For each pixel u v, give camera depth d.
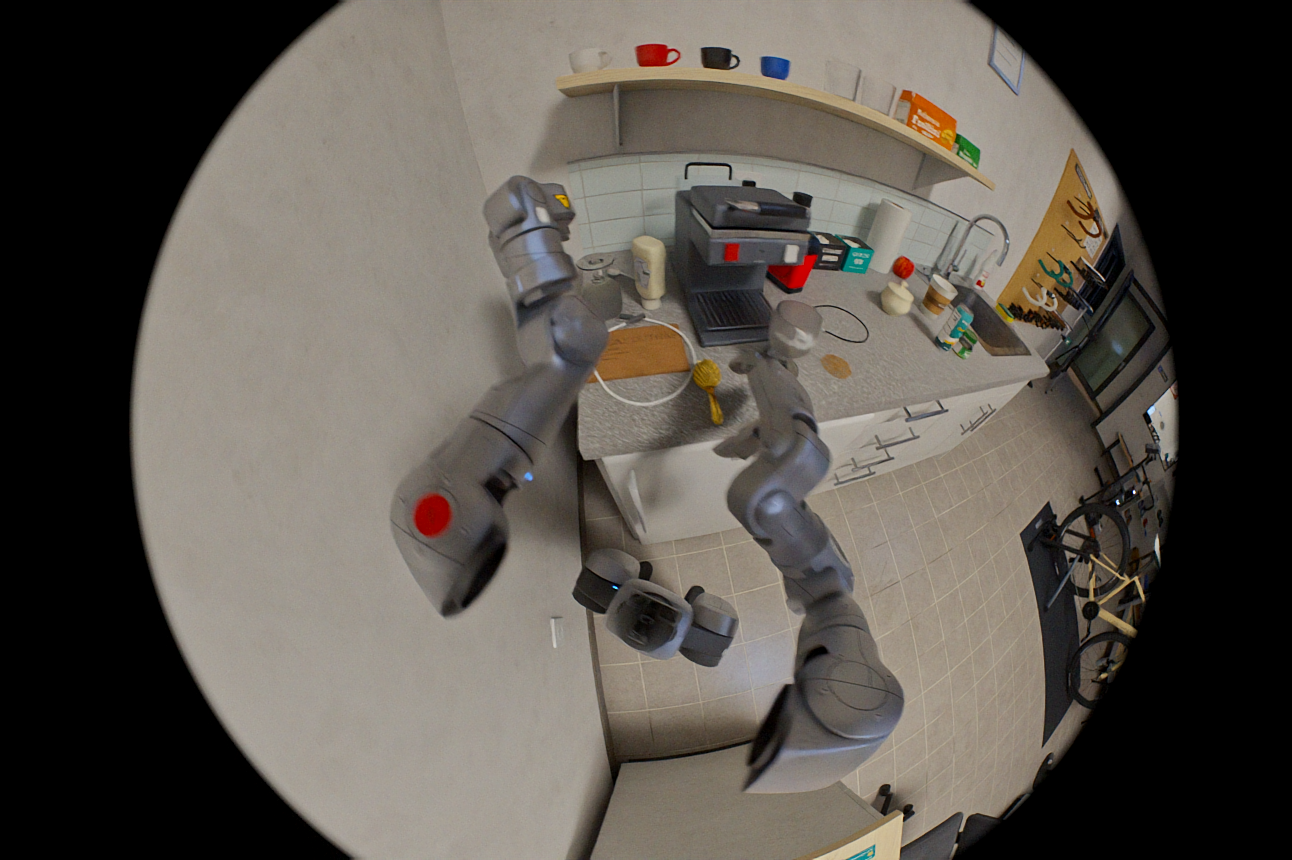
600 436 0.433
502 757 0.252
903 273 0.693
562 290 0.251
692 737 0.744
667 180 0.605
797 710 0.097
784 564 0.245
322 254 0.152
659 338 0.535
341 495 0.188
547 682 0.513
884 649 0.833
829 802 0.255
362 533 0.205
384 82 0.120
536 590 0.623
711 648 0.418
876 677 0.101
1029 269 0.695
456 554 0.135
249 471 0.086
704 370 0.479
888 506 1.191
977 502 1.112
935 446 0.997
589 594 0.477
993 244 0.660
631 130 0.486
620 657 0.942
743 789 0.078
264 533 0.090
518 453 0.191
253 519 0.082
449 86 0.263
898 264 0.691
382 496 0.249
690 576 1.112
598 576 0.495
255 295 0.083
